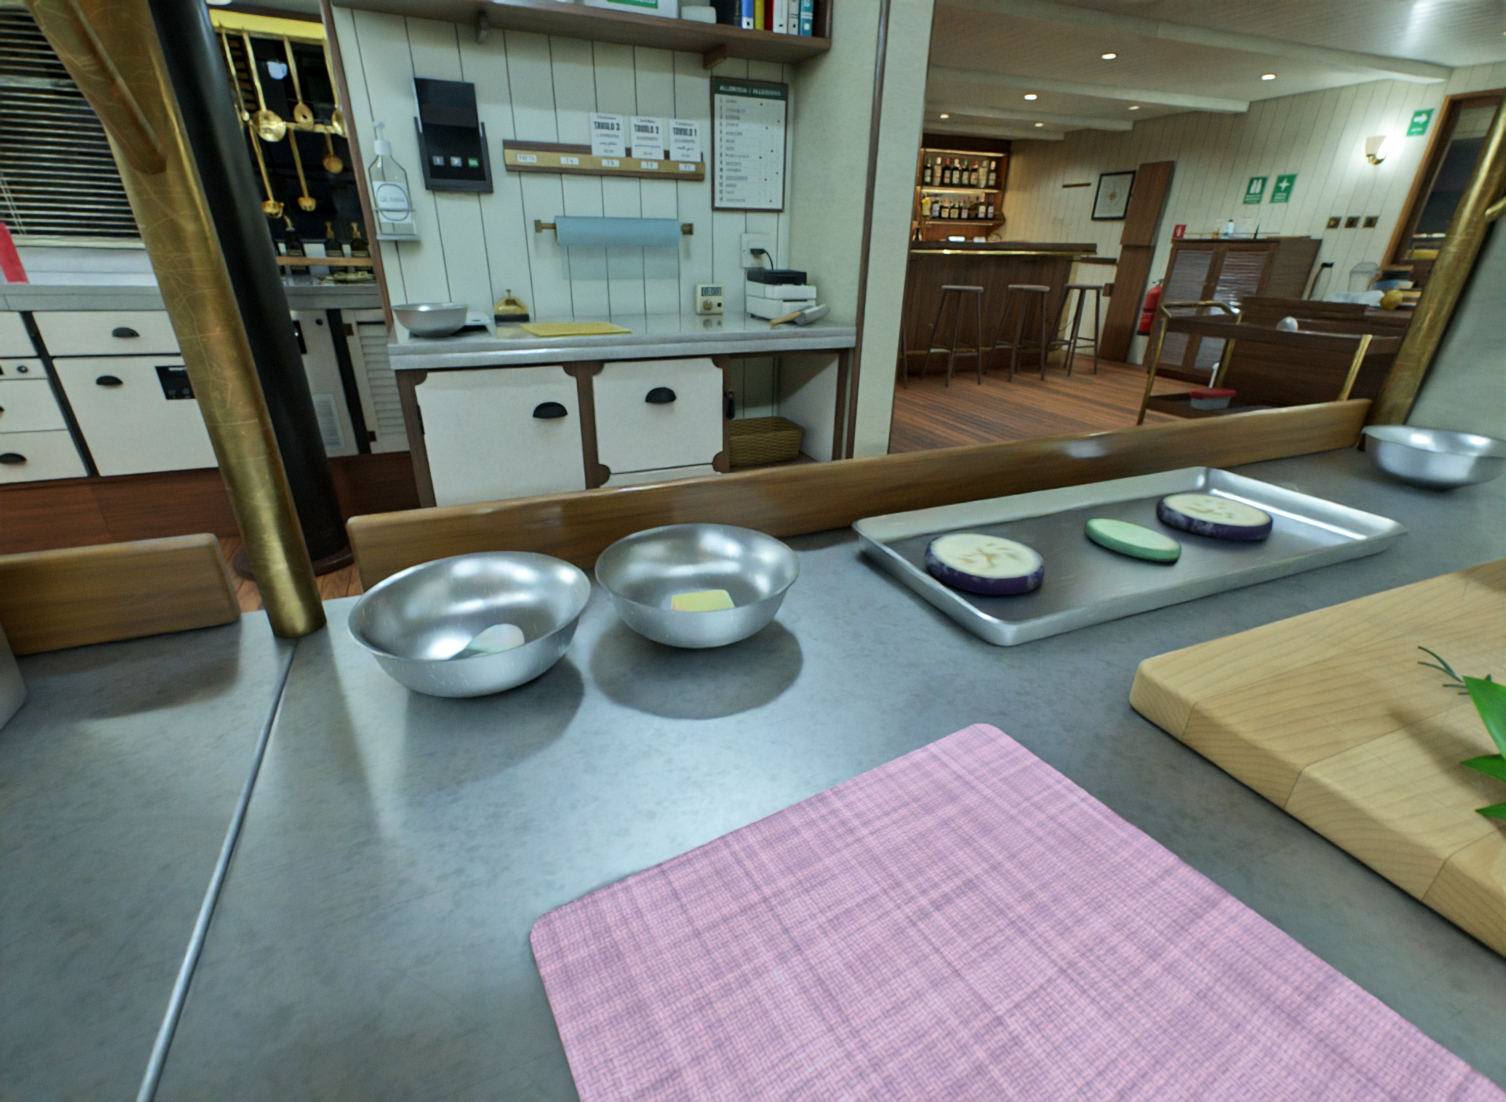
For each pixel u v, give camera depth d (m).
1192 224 6.307
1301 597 0.424
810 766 0.282
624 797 0.265
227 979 0.199
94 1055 0.181
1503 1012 0.197
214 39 1.939
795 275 1.737
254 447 0.323
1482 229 0.627
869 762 0.285
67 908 0.219
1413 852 0.227
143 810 0.255
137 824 0.249
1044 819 0.255
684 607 0.365
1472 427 0.691
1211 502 0.532
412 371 1.353
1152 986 0.199
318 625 0.370
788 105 1.775
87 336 2.326
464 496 1.465
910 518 0.491
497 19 1.420
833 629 0.381
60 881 0.228
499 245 1.644
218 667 0.338
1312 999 0.197
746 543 0.402
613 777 0.274
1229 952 0.209
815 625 0.385
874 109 1.458
